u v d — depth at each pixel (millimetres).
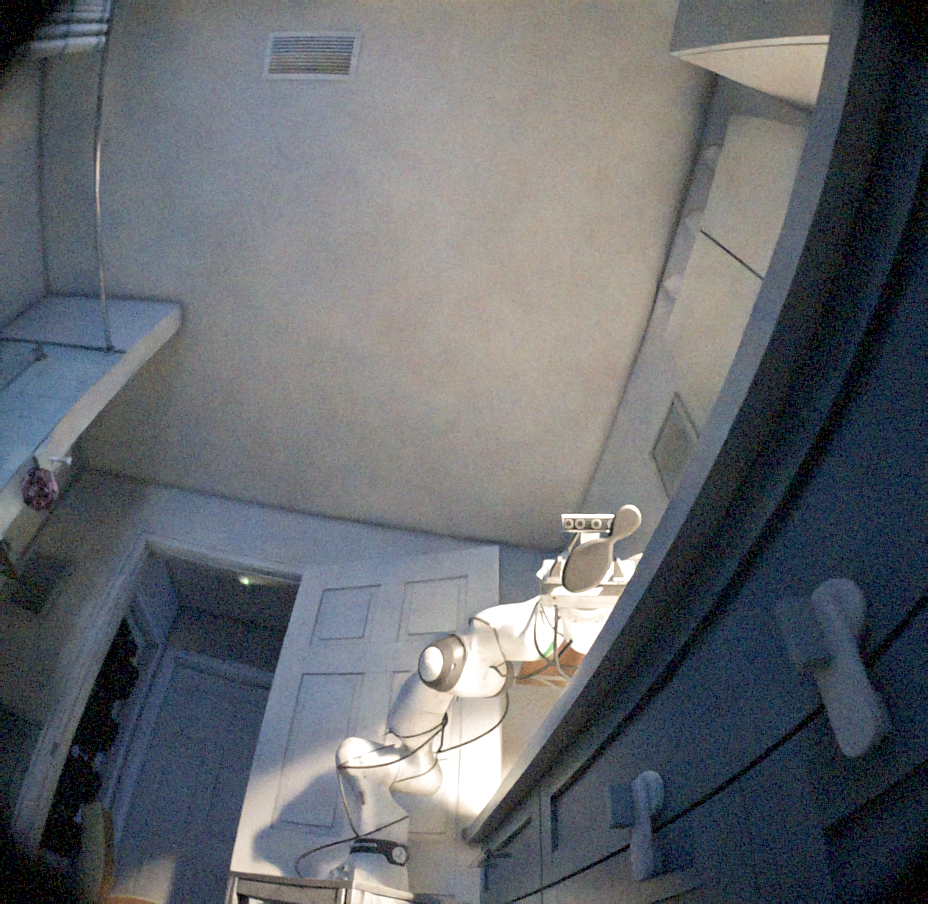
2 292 1503
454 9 1301
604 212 1708
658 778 318
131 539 2155
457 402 2169
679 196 1652
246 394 2160
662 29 1297
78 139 1448
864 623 177
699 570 346
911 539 164
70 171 1523
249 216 1719
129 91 1371
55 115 1360
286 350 2041
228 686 2823
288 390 2148
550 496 2441
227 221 1725
